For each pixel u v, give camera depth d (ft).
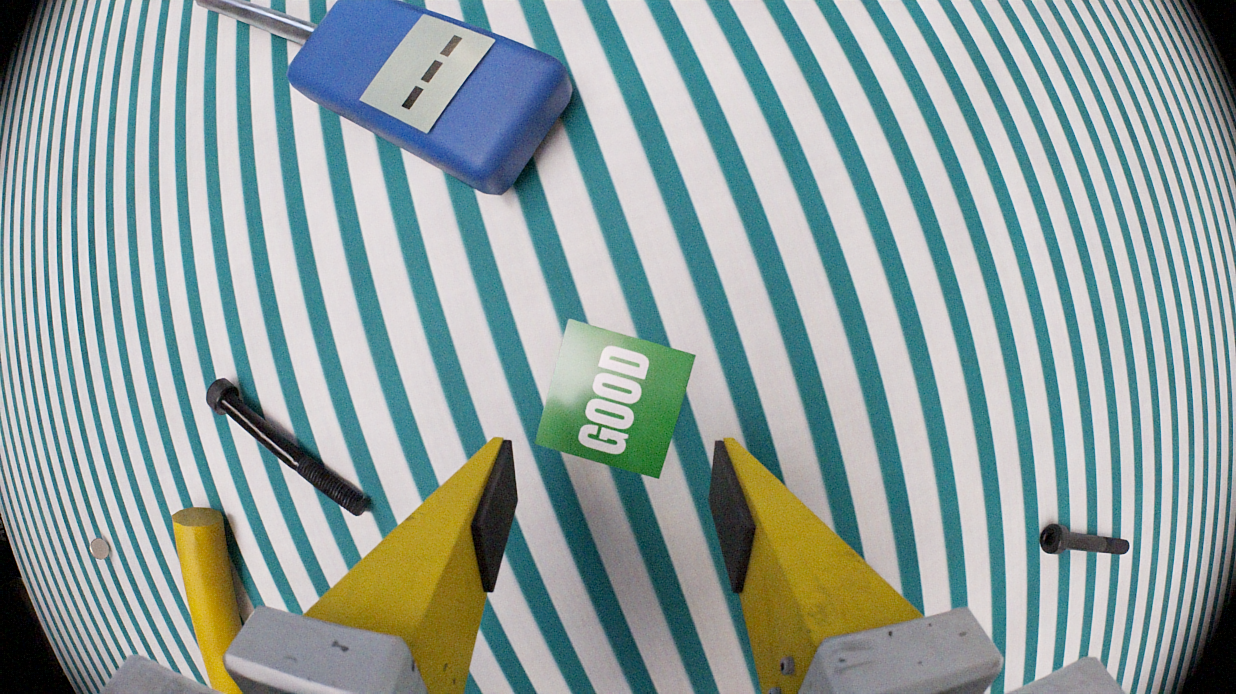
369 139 0.513
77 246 0.528
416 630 0.176
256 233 0.516
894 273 0.499
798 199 0.502
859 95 0.501
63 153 0.532
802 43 0.503
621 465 0.502
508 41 0.419
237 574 0.516
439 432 0.509
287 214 0.515
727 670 0.501
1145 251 0.488
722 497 0.335
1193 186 0.483
